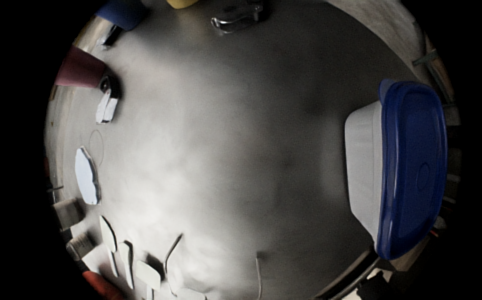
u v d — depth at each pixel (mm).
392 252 68
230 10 120
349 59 135
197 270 173
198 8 140
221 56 145
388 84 64
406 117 63
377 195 82
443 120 52
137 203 169
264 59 143
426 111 60
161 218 168
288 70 142
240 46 143
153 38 148
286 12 134
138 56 151
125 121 160
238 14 120
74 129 175
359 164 111
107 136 165
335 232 153
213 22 141
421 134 62
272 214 156
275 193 154
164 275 182
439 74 499
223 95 149
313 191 151
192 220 164
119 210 175
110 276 220
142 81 154
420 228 67
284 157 150
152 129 158
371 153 90
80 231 212
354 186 124
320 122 145
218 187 157
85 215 194
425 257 382
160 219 168
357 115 112
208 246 166
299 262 160
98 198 175
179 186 161
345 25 129
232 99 149
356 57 134
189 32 144
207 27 142
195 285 178
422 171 64
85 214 194
